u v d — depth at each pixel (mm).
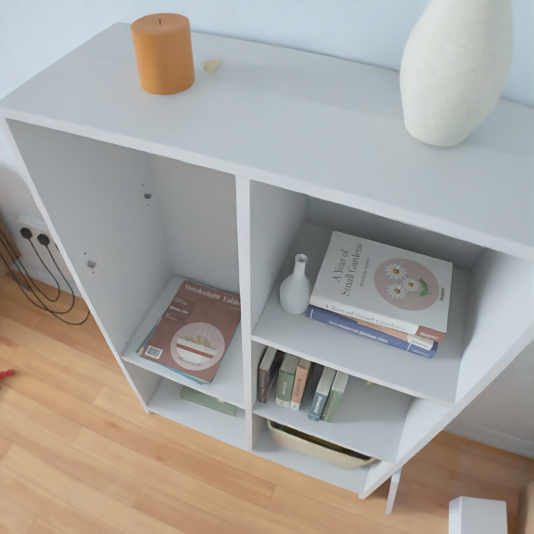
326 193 480
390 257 810
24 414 1482
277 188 646
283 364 961
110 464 1390
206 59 665
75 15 814
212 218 1085
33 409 1496
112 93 596
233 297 1281
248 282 664
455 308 833
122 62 659
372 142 531
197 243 1186
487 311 695
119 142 542
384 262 802
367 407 1090
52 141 700
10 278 1870
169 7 736
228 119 555
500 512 1217
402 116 573
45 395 1533
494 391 1225
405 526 1286
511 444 1401
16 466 1362
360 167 498
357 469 1341
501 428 1366
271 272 791
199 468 1396
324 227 963
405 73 482
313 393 1113
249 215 553
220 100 585
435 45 431
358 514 1311
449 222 445
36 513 1271
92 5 784
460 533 1184
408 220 463
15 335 1688
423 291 762
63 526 1253
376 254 814
